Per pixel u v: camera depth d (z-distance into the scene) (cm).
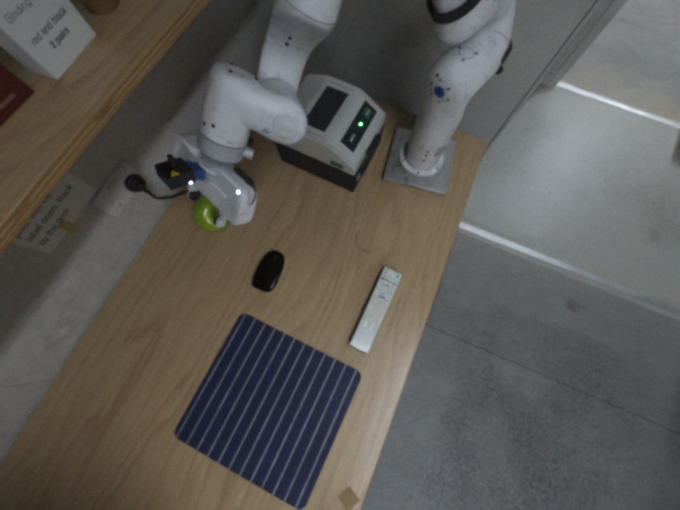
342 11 81.6
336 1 36.0
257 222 75.1
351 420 61.9
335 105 66.1
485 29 51.3
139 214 68.9
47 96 30.0
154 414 61.7
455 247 168.6
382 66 92.5
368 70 96.0
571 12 61.1
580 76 209.2
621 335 154.9
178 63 62.5
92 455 59.2
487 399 144.9
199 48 66.0
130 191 63.1
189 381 63.8
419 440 139.2
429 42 79.6
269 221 75.3
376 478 134.4
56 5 28.3
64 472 58.2
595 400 145.2
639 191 181.4
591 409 144.0
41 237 50.1
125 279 70.3
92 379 63.5
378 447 60.5
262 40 85.5
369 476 58.9
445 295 160.3
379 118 70.2
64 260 56.0
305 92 68.3
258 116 42.1
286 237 74.0
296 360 65.2
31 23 27.0
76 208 53.9
